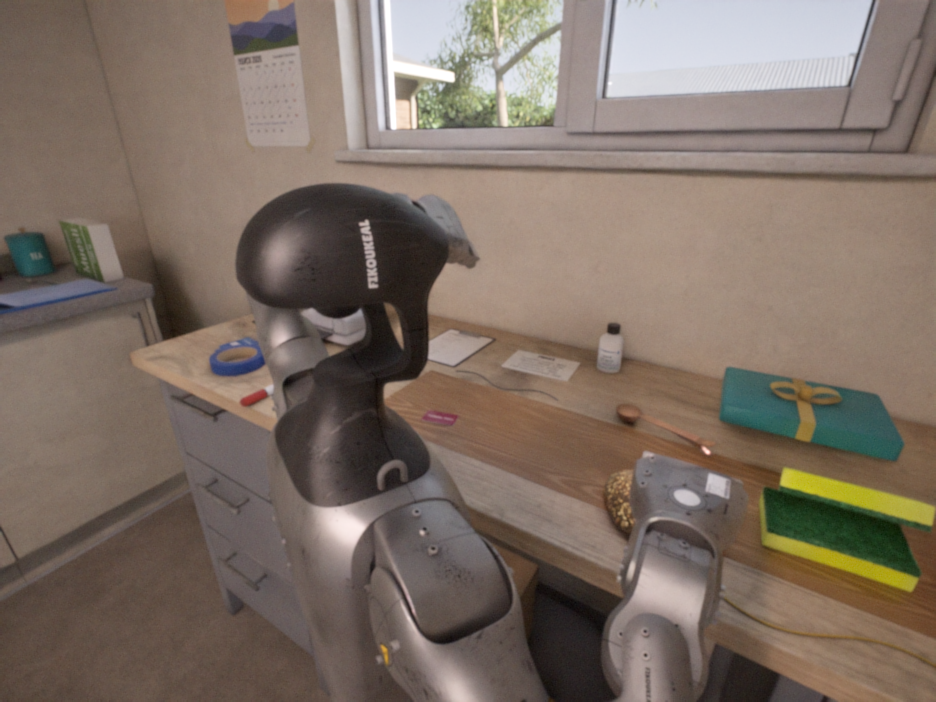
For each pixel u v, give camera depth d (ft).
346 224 0.911
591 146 3.388
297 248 0.880
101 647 4.498
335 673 1.150
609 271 3.380
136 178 6.527
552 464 2.333
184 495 6.439
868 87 2.476
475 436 2.558
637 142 3.219
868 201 2.499
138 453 5.618
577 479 2.229
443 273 4.196
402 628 0.823
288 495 1.138
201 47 4.906
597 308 3.524
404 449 1.166
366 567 1.003
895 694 1.361
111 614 4.813
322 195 0.936
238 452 3.423
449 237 1.845
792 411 2.325
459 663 0.795
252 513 3.659
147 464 5.737
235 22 4.522
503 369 3.318
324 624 1.075
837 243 2.629
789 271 2.795
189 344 3.744
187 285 6.772
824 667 1.434
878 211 2.491
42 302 4.556
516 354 3.546
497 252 3.825
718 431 2.601
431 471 1.148
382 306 1.309
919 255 2.463
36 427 4.720
